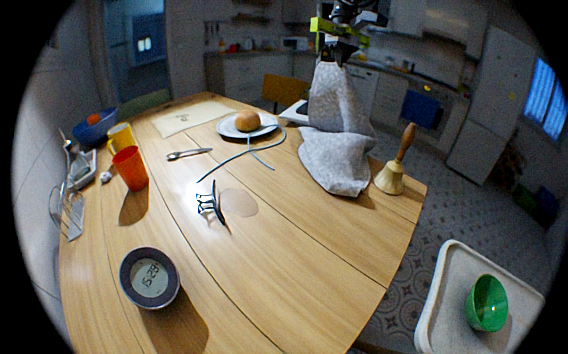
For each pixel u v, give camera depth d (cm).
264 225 31.5
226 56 196.0
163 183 37.4
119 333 12.6
